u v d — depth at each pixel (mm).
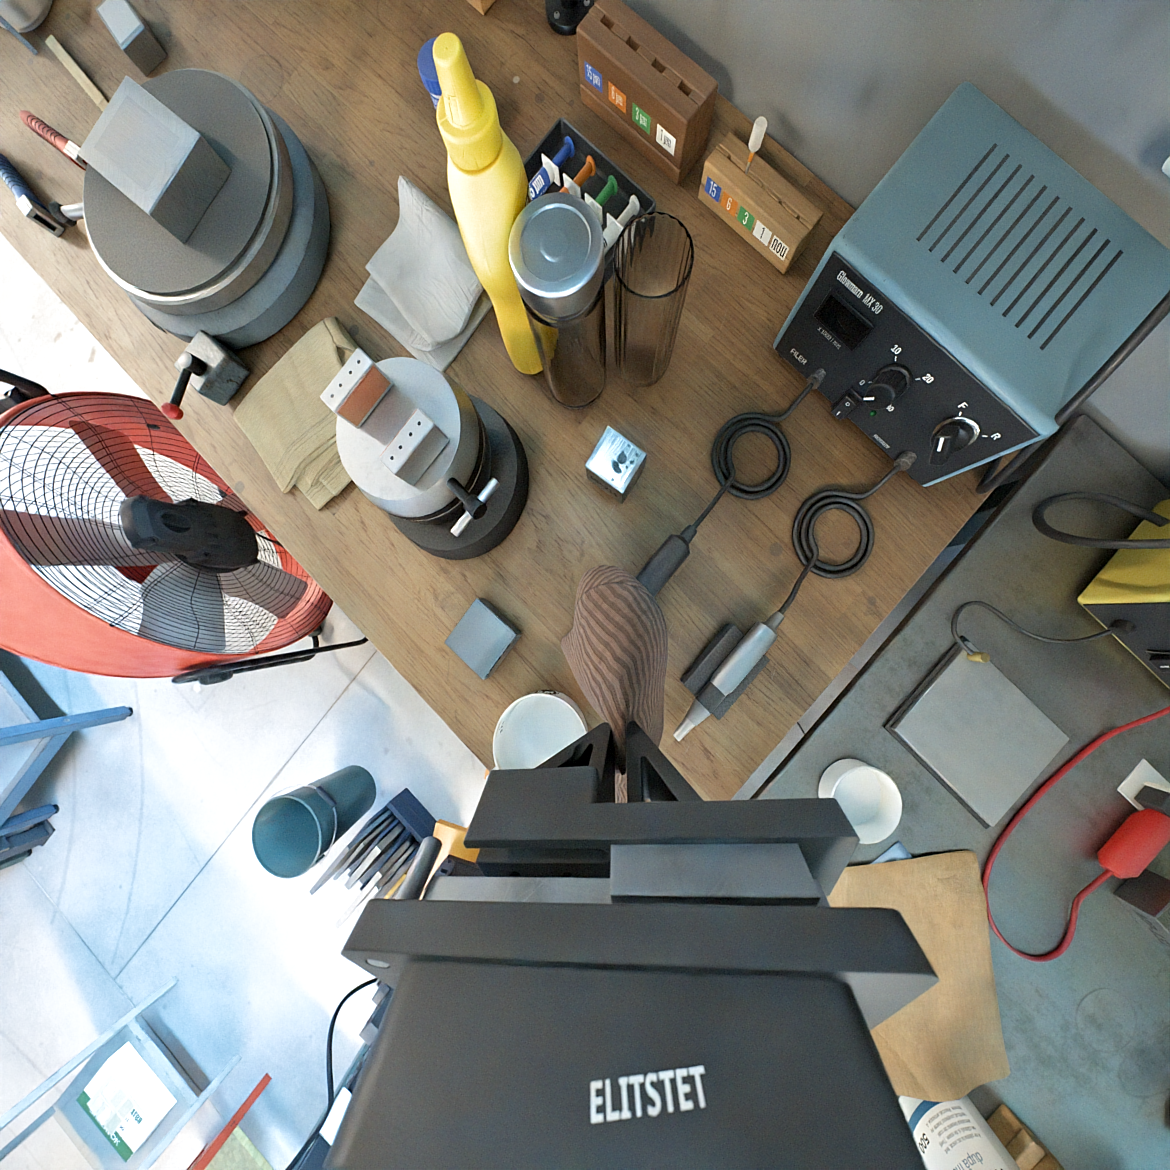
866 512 306
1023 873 296
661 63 287
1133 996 289
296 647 1249
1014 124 213
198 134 278
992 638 301
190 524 726
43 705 1317
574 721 315
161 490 802
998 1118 290
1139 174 213
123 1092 1062
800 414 316
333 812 1022
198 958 1256
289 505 349
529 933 52
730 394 321
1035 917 295
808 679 312
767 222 297
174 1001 1260
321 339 330
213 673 763
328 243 351
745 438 319
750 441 319
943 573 312
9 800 1130
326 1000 1220
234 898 1250
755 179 294
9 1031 1305
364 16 352
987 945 295
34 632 575
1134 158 211
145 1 371
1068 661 297
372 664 1229
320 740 1237
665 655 154
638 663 124
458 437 236
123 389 1316
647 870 59
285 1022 1229
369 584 341
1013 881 297
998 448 235
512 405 335
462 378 338
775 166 321
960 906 297
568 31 334
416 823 1133
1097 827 293
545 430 332
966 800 294
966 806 298
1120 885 291
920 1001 299
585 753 104
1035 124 227
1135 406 283
